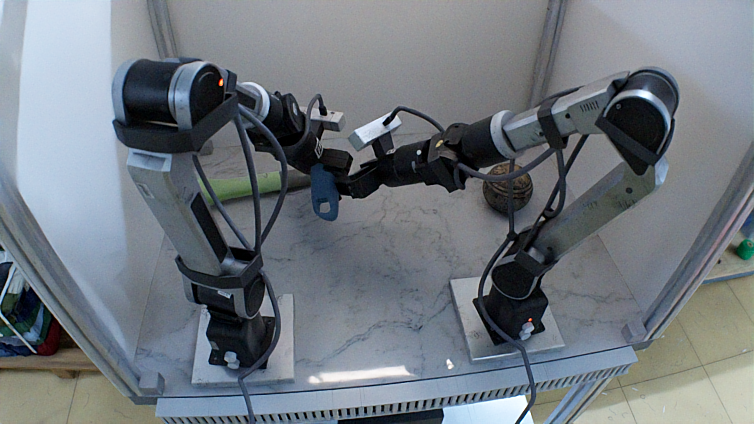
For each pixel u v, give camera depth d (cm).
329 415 63.3
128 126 39.6
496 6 90.3
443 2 88.6
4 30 36.8
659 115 36.3
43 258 40.3
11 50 38.2
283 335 67.8
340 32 90.7
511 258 58.5
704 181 56.3
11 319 125.9
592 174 86.7
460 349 68.4
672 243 64.2
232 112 42.7
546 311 71.4
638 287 73.6
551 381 66.2
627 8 68.5
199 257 49.4
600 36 78.0
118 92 37.8
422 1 88.1
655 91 37.9
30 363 139.2
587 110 42.4
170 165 38.9
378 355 67.5
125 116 39.0
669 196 64.3
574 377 66.3
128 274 67.0
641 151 38.9
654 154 38.2
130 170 39.5
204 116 39.3
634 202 44.4
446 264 80.8
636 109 37.3
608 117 39.6
